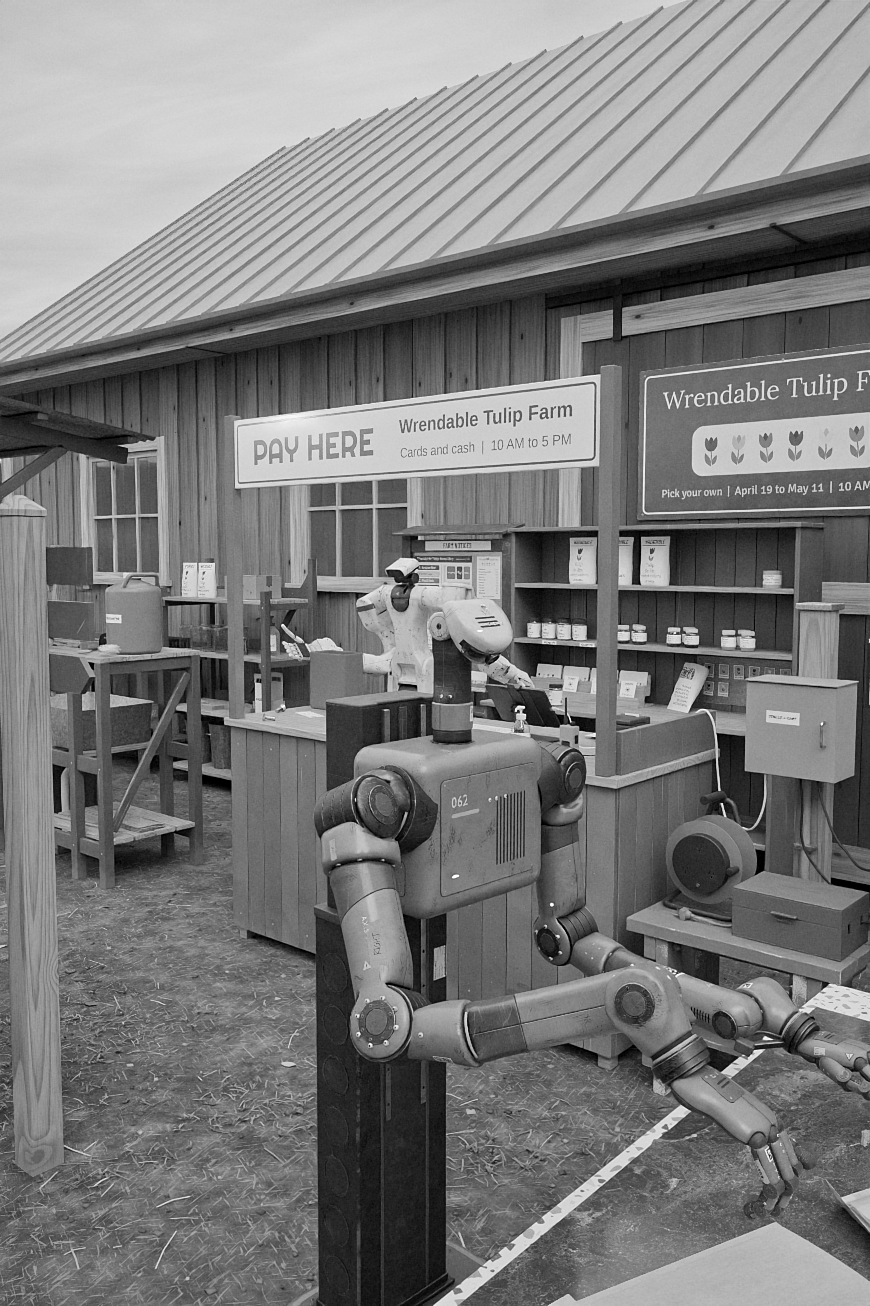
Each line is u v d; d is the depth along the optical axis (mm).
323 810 1513
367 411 3709
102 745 4965
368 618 4873
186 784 7317
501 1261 1275
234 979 3963
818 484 4939
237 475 4185
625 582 5190
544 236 5325
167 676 5500
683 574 5158
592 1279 1240
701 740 3550
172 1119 2982
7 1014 3662
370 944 1401
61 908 4757
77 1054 3368
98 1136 2895
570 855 1841
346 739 1746
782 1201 1102
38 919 2678
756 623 4933
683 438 5366
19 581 2590
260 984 3917
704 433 5291
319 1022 1819
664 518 5463
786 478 5035
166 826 5301
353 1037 1363
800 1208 1375
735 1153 1501
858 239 4746
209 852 5649
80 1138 2885
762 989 1662
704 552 5079
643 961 1767
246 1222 2522
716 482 5266
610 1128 2935
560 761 1802
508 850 1690
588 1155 2801
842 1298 1189
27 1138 2711
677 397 5373
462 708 1670
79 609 2559
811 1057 1587
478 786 1632
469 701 1683
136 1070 3265
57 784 5937
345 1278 1809
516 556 5520
